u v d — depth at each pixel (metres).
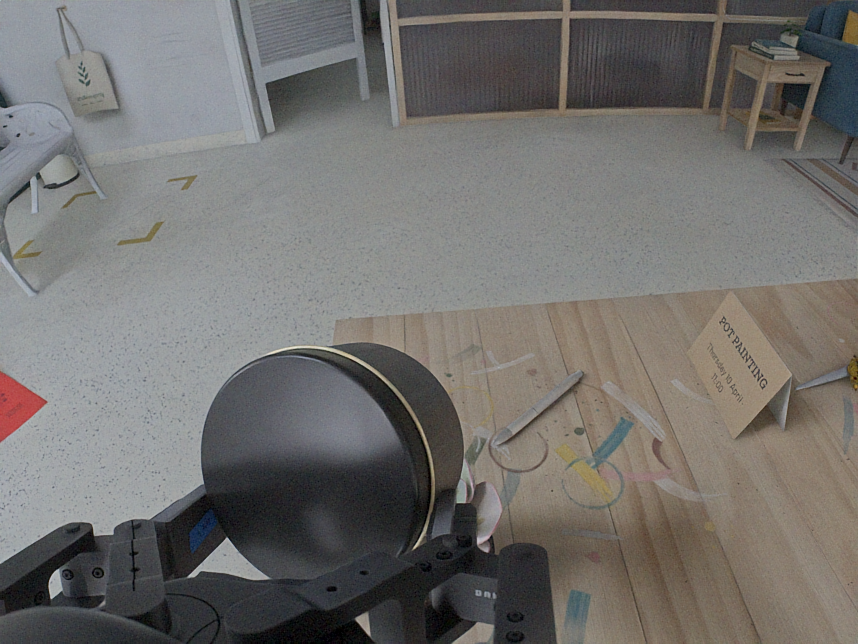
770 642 0.338
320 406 0.155
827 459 0.455
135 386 1.671
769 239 2.124
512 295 1.926
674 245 2.122
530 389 0.566
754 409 0.468
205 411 1.571
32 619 0.058
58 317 2.015
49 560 0.118
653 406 0.533
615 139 3.059
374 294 1.984
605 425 0.520
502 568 0.118
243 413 0.164
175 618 0.097
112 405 1.606
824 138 3.059
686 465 0.472
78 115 3.108
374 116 3.619
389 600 0.112
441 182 2.696
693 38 3.207
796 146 2.877
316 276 2.104
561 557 0.415
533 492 0.467
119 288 2.149
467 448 0.512
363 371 0.158
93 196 2.998
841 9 2.649
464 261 2.116
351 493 0.152
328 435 0.154
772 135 3.097
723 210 2.337
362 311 1.909
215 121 3.306
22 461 1.428
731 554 0.397
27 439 1.498
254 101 3.301
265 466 0.162
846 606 0.350
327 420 0.154
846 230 2.156
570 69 3.742
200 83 3.135
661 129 3.182
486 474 0.486
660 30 3.648
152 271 2.234
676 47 5.180
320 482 0.155
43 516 1.276
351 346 0.187
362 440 0.151
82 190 3.103
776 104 3.029
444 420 0.180
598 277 1.978
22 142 2.640
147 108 3.203
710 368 0.543
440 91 3.439
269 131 3.487
